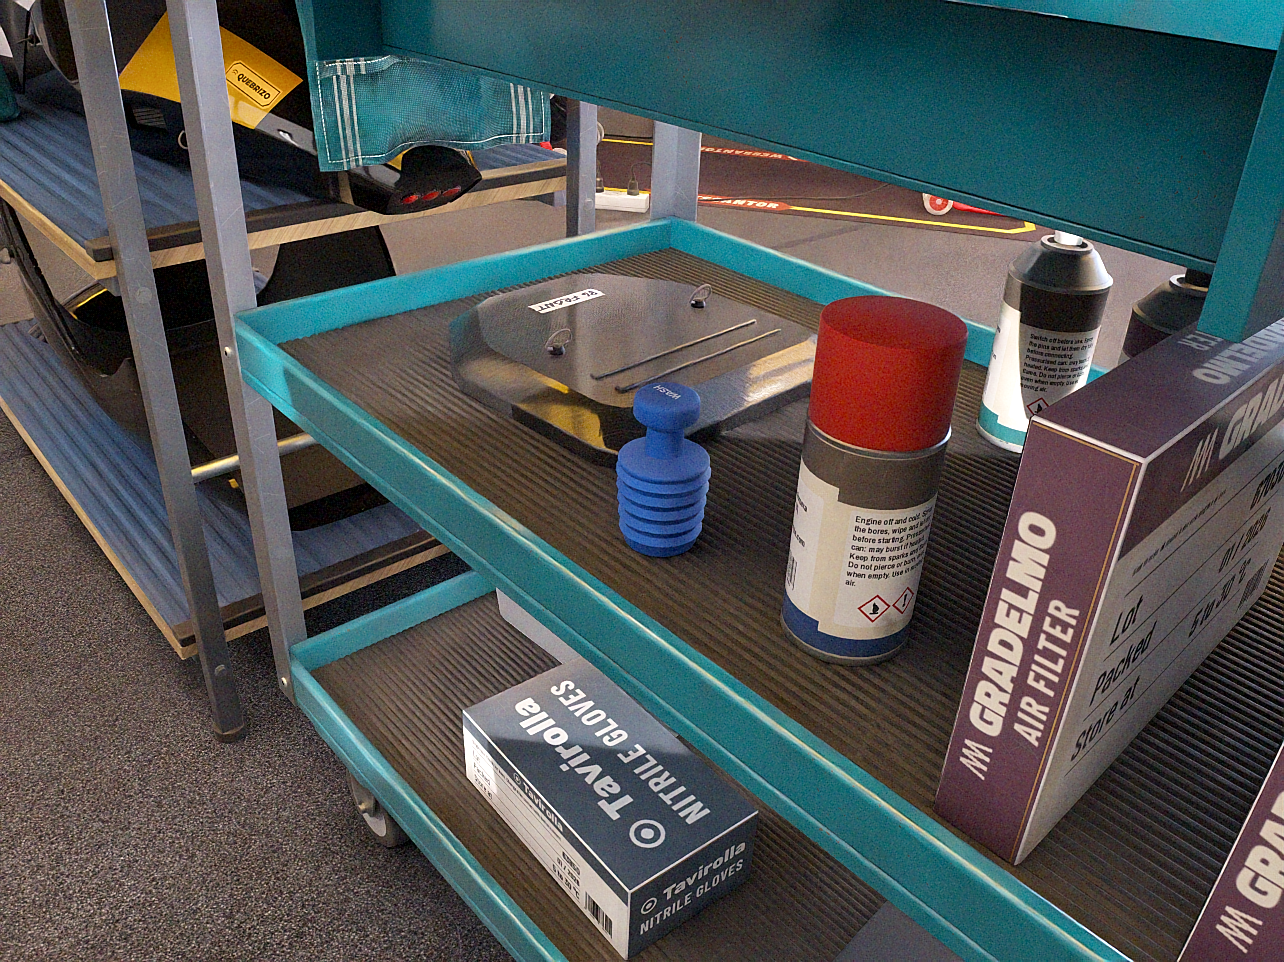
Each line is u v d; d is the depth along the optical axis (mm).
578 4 477
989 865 375
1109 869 411
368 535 1289
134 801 1080
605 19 467
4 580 1400
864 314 465
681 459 573
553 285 887
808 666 515
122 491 1352
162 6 1379
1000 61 335
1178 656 475
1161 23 670
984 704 396
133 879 996
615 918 727
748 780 460
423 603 1052
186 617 1130
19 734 1154
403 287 891
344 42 606
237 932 952
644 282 901
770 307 944
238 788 1104
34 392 1589
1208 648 523
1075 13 710
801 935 760
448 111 920
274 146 974
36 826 1044
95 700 1208
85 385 1307
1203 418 349
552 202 1231
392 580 1440
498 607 1089
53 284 2384
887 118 374
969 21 338
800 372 780
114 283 932
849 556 486
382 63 845
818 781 423
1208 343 407
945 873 383
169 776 1113
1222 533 439
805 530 499
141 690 1227
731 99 426
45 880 988
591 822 749
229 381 823
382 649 1023
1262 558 535
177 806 1078
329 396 687
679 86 446
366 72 838
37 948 923
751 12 404
